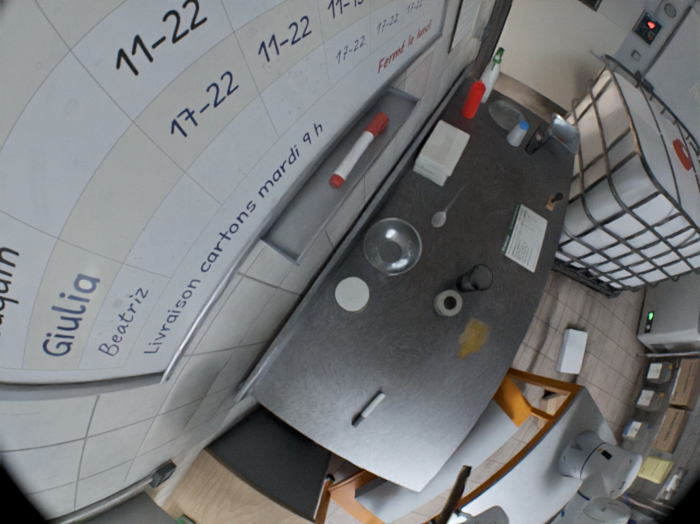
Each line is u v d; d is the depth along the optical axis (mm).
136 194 130
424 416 598
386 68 345
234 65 144
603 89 846
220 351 382
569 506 261
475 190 824
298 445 959
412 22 316
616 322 1374
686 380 514
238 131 188
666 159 585
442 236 775
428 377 639
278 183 285
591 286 1507
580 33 1029
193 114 140
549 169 848
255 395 631
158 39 86
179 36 96
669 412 515
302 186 330
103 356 138
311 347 681
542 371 1341
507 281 718
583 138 1068
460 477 337
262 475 620
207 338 321
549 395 1261
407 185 836
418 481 518
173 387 282
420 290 724
